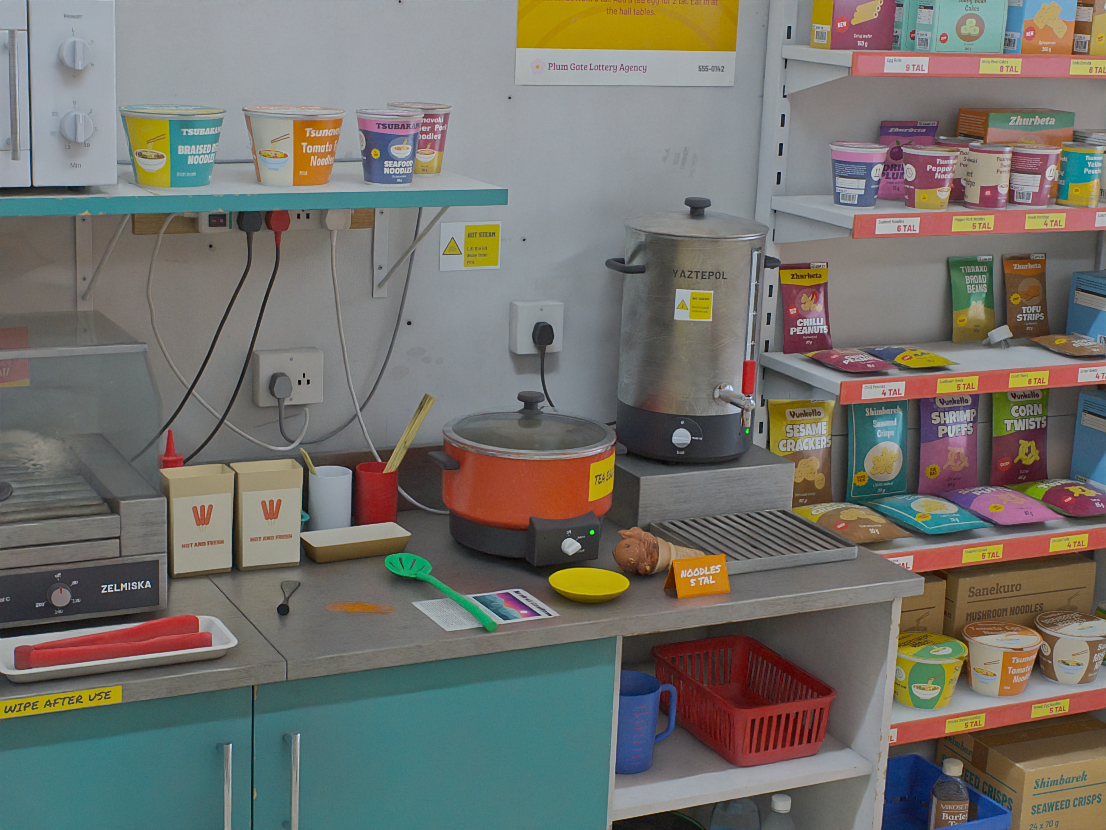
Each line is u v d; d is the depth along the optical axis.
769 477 3.239
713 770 3.063
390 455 3.192
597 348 3.354
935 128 3.405
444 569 2.942
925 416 3.625
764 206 3.389
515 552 2.954
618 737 3.013
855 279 3.512
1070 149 3.382
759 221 3.407
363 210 2.941
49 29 2.485
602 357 3.363
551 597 2.838
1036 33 3.308
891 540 3.389
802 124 3.383
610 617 2.765
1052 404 3.794
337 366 3.145
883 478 3.584
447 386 3.242
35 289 2.898
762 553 3.018
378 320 3.158
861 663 3.128
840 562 3.059
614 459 3.028
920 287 3.582
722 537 3.148
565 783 2.818
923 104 3.488
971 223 3.259
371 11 3.029
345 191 2.719
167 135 2.619
